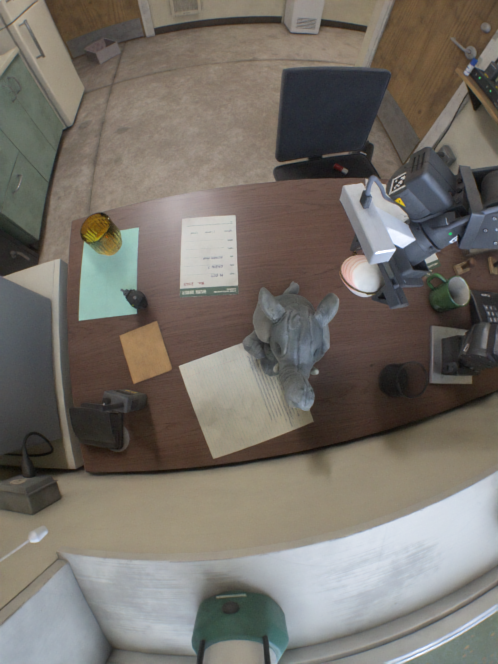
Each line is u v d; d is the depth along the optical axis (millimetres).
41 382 589
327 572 241
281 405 640
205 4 1648
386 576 239
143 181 1545
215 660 138
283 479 493
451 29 686
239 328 666
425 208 267
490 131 832
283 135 909
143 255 688
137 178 1548
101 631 205
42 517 336
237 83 1732
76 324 654
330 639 219
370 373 658
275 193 729
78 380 631
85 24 1474
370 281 372
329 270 697
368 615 227
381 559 244
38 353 596
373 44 1312
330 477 458
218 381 644
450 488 292
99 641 189
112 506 415
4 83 779
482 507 254
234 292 678
